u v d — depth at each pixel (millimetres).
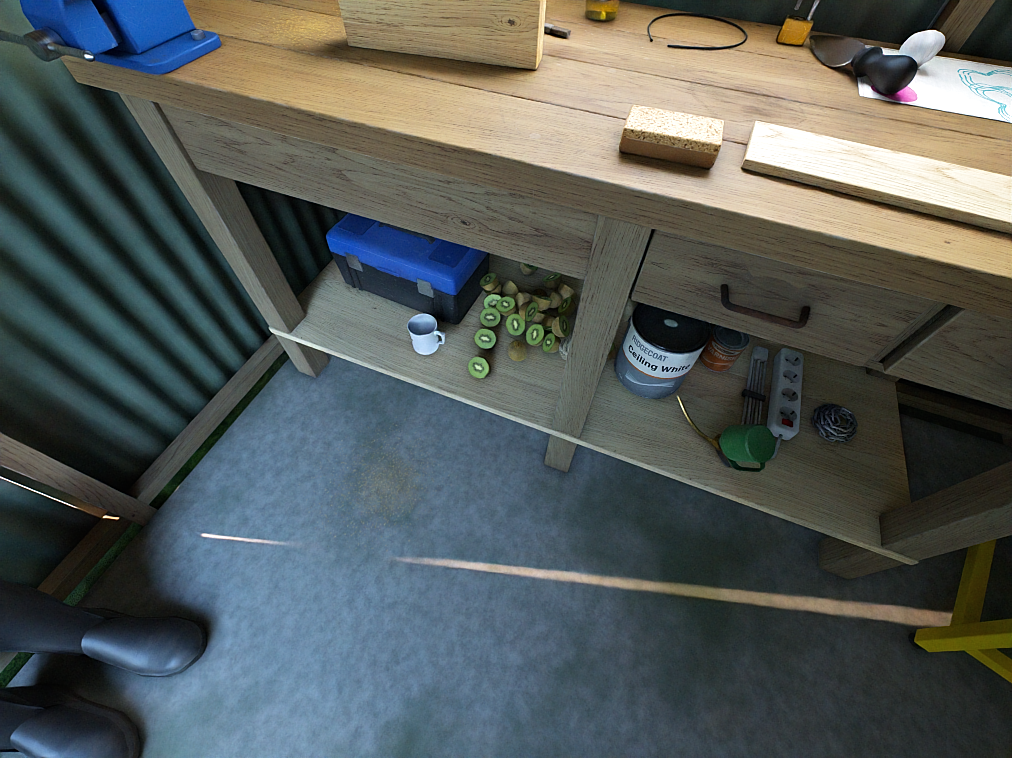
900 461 1019
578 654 973
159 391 1093
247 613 1005
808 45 729
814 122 578
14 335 789
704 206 470
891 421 1080
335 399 1333
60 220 801
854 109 602
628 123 507
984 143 557
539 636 991
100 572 1054
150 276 989
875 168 495
